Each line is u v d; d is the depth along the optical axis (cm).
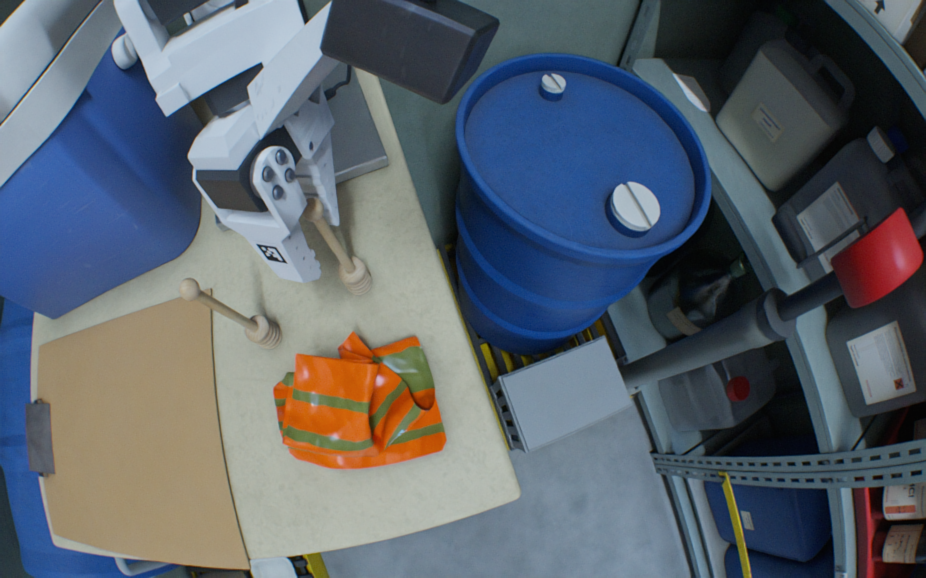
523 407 72.5
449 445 23.4
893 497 21.7
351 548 87.1
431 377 24.0
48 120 10.8
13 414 24.0
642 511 91.1
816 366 39.1
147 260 26.3
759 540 59.2
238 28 9.1
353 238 29.2
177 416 22.8
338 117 32.7
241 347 25.6
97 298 26.6
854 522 27.5
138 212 21.7
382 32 8.2
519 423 71.3
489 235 53.2
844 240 35.4
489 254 57.9
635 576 82.4
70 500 17.8
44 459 18.2
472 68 10.4
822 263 40.7
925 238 31.9
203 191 13.4
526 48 58.1
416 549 87.9
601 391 73.6
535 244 44.9
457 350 25.9
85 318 25.7
